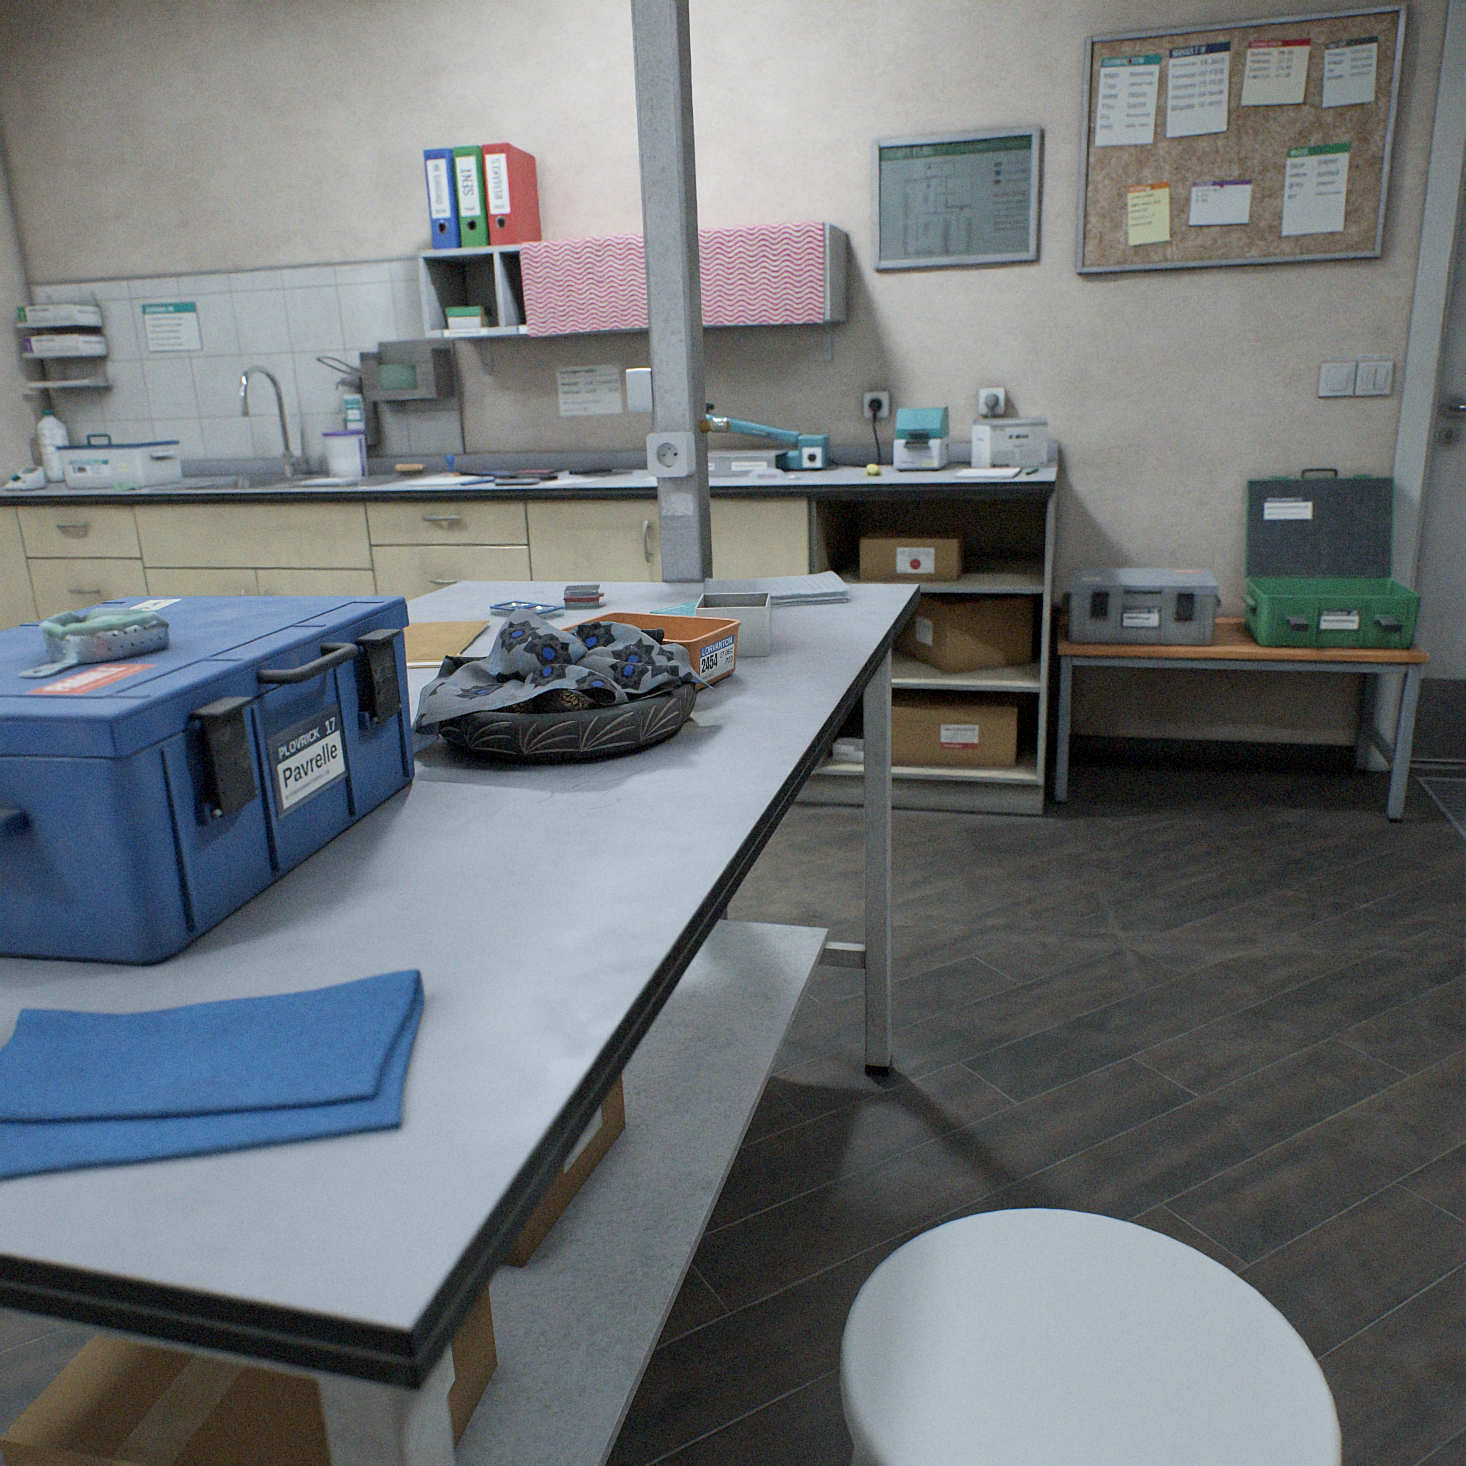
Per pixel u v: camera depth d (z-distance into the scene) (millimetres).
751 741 1138
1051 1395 765
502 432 3932
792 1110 2018
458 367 3907
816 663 1430
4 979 728
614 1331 1231
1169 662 3167
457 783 1052
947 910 2734
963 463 3531
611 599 1891
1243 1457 715
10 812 707
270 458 4172
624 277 3408
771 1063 1702
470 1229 498
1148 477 3464
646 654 1183
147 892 722
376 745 985
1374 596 3029
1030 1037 2208
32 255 4191
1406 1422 1389
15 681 760
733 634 1365
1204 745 3627
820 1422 1419
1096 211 3292
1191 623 3153
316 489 3536
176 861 739
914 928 2653
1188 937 2563
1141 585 3158
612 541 3317
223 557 3655
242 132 3867
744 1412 1436
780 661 1446
